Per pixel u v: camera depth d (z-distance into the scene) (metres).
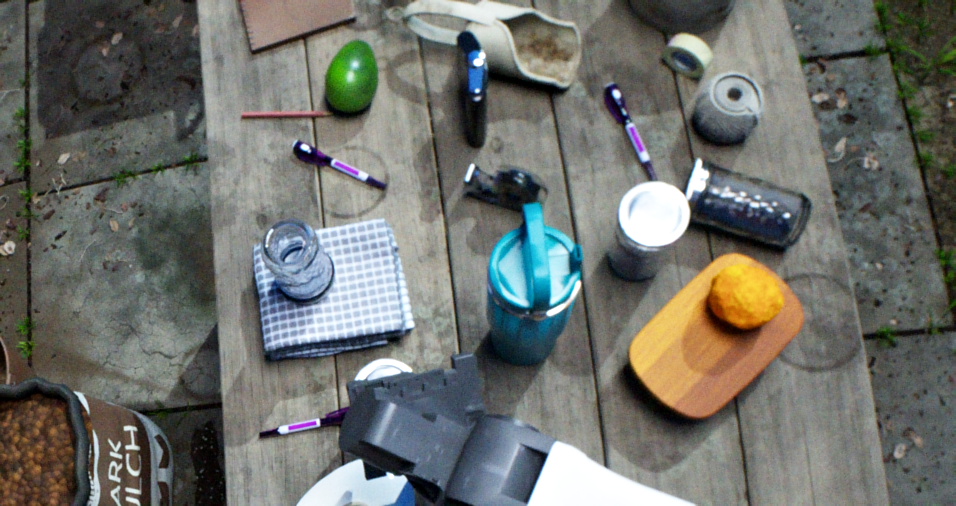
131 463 1.755
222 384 1.174
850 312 0.895
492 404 1.040
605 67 1.034
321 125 1.169
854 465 0.876
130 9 2.225
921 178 1.495
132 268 2.119
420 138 1.115
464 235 1.078
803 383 0.908
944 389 1.439
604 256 1.010
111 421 1.717
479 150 1.083
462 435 0.683
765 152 0.949
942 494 1.421
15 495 1.628
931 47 1.505
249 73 1.219
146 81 2.176
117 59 2.218
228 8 1.246
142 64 2.188
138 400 2.065
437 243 1.090
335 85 1.104
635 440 0.972
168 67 2.158
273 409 1.143
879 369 1.490
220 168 1.216
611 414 0.986
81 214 2.193
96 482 1.622
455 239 1.082
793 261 0.925
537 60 1.064
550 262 0.815
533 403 1.022
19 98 2.317
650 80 1.011
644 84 1.013
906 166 1.504
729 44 0.978
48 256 2.212
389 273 1.048
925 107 1.501
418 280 1.093
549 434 1.010
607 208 1.014
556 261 0.812
